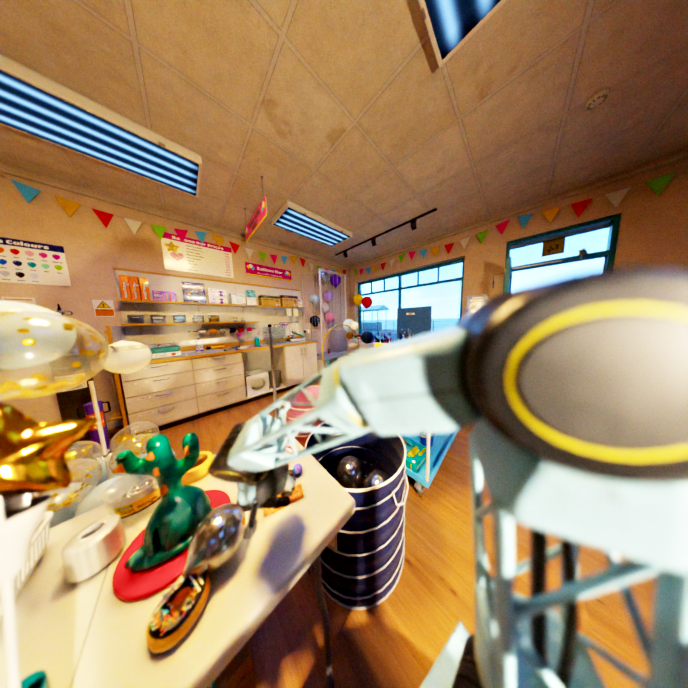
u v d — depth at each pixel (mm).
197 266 2641
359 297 3887
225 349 2616
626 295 77
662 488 85
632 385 77
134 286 2117
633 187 1846
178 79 1098
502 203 2374
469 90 1185
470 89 1180
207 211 2395
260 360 3380
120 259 2138
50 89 1085
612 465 86
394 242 3500
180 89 1145
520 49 1008
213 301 2665
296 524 484
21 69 1021
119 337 2011
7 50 967
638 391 77
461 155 1658
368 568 757
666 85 1183
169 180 1779
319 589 575
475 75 1112
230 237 2922
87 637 316
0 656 300
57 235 1840
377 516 737
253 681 584
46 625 330
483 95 1213
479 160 1715
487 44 987
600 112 1332
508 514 117
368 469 1289
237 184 1941
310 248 3692
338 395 164
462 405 123
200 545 373
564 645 135
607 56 1044
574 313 84
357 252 3971
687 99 1264
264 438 221
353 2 846
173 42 954
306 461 701
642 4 871
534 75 1118
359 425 170
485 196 2229
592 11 887
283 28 917
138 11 857
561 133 1479
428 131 1438
